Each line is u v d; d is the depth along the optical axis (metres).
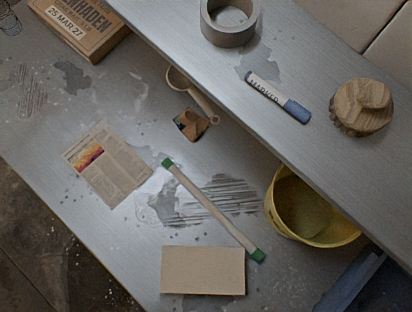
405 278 1.011
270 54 0.631
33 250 1.872
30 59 1.184
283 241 1.040
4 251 1.881
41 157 1.098
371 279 1.009
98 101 1.148
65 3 1.162
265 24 0.647
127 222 1.050
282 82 0.618
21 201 1.938
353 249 1.036
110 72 1.175
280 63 0.627
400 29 0.539
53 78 1.167
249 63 0.627
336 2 0.590
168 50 0.632
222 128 1.128
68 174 1.085
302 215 1.055
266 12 0.654
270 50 0.634
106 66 1.180
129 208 1.060
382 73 0.624
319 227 1.046
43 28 1.215
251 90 0.613
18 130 1.120
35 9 1.155
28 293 1.818
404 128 0.598
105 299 1.814
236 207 1.064
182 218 1.054
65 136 1.116
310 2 0.632
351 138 0.592
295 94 0.612
